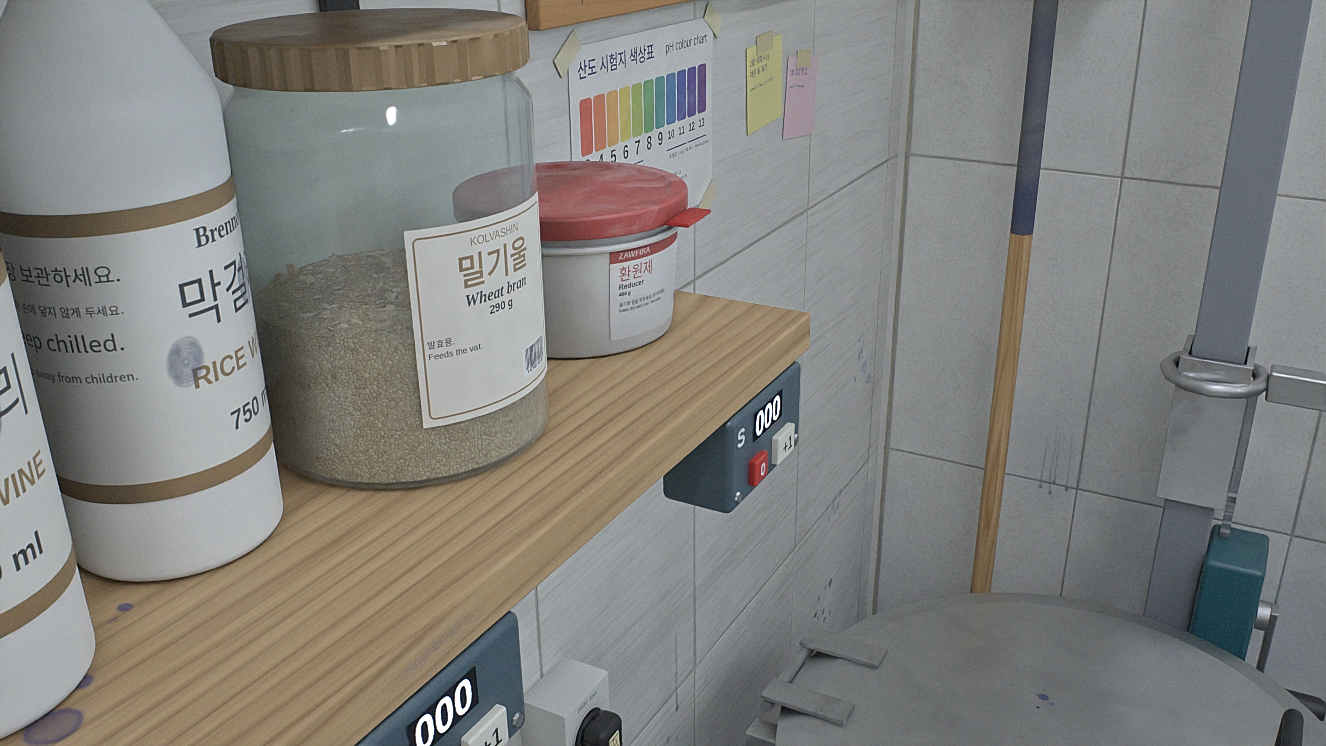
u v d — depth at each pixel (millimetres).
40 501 323
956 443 1526
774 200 1105
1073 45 1284
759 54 1013
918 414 1538
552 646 882
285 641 368
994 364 1462
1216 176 1261
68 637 338
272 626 375
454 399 448
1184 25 1223
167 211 356
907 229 1454
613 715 867
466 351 444
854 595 1610
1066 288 1384
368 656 361
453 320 437
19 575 316
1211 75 1228
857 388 1446
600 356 584
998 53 1326
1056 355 1419
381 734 363
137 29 349
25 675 323
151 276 359
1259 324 1294
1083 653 1110
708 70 934
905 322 1500
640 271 572
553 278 560
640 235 564
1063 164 1335
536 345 479
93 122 336
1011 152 1359
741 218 1046
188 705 339
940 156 1402
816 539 1412
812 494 1367
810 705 1040
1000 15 1310
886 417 1564
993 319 1442
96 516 386
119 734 327
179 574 397
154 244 356
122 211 348
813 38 1117
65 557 337
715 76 950
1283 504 1351
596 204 570
